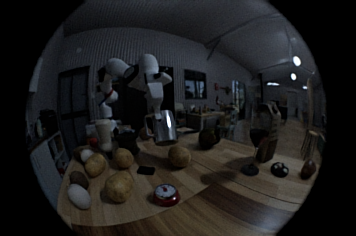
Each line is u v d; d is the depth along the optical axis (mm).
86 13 604
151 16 1625
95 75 1718
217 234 90
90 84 1683
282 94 4901
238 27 1909
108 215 137
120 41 1819
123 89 1987
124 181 205
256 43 2576
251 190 201
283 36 1340
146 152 491
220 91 3965
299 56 1573
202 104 3485
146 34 2116
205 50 3267
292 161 227
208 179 293
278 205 100
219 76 3845
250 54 3571
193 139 638
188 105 3162
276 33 1440
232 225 101
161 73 380
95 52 1564
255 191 191
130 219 146
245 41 2645
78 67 1388
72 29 756
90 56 1510
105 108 887
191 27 2229
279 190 146
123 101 2094
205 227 113
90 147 496
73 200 101
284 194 119
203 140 496
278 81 6828
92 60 1570
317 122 2033
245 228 81
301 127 2771
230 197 176
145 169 339
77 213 90
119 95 2109
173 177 316
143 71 413
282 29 997
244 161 351
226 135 3259
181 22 2002
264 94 6512
